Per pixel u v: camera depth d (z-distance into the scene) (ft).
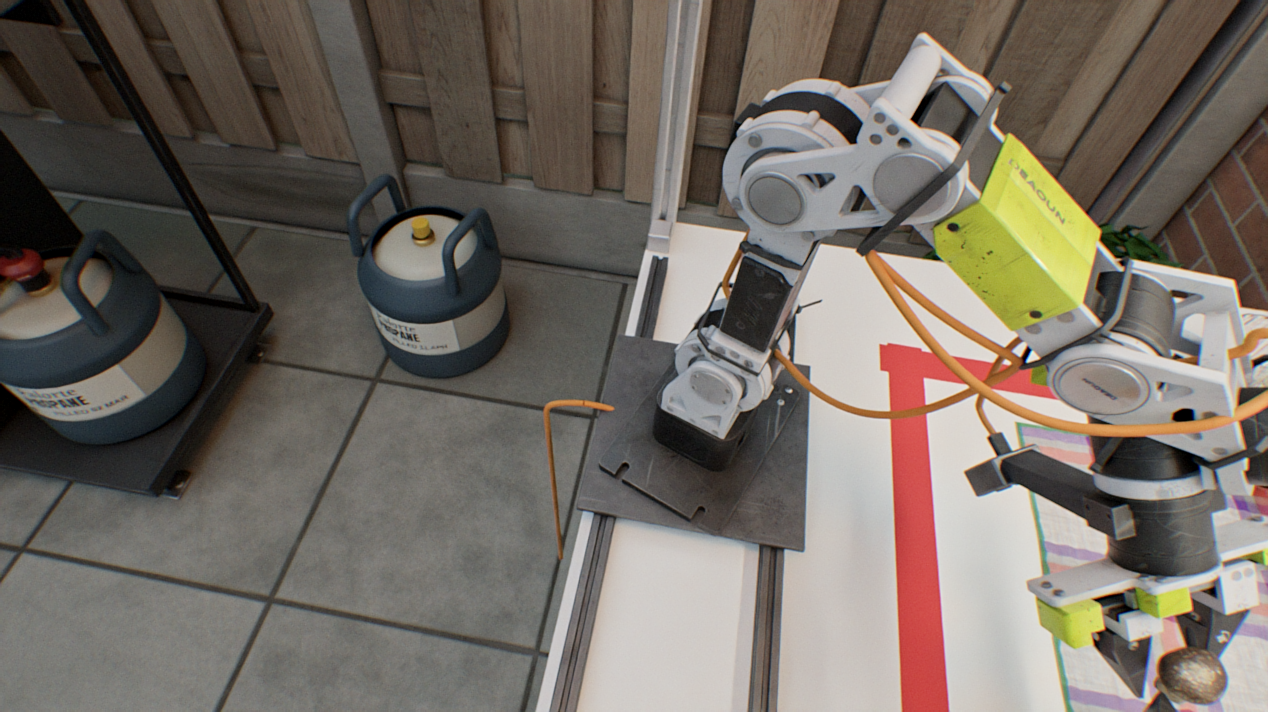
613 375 2.377
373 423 5.069
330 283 5.860
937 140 1.104
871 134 1.126
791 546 2.035
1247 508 2.251
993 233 1.157
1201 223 4.329
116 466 4.475
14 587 4.290
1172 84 3.978
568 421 5.135
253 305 5.129
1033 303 1.209
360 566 4.438
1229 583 1.394
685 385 1.895
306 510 4.652
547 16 4.308
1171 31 3.766
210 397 4.742
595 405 2.266
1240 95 3.904
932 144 1.097
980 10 3.954
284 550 4.485
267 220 6.354
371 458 4.899
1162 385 1.224
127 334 4.130
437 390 5.262
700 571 2.071
